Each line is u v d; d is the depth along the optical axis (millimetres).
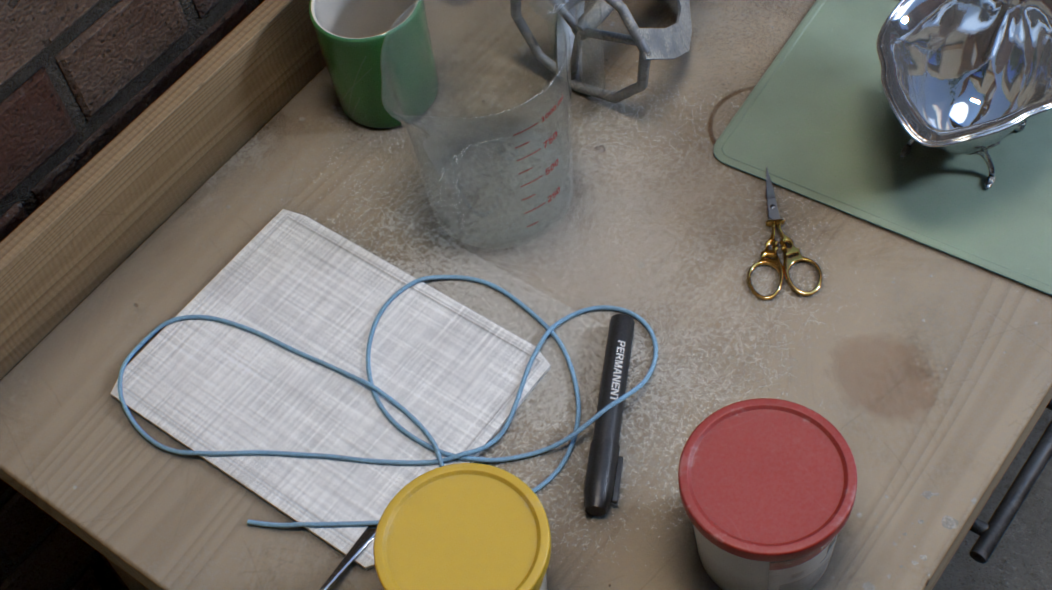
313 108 1144
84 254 1038
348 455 961
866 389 956
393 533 837
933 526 898
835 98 1094
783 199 1049
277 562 927
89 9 996
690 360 981
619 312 1009
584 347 995
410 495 849
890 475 920
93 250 1044
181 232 1086
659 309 1007
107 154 1028
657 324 1000
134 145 1032
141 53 1055
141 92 1076
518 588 809
